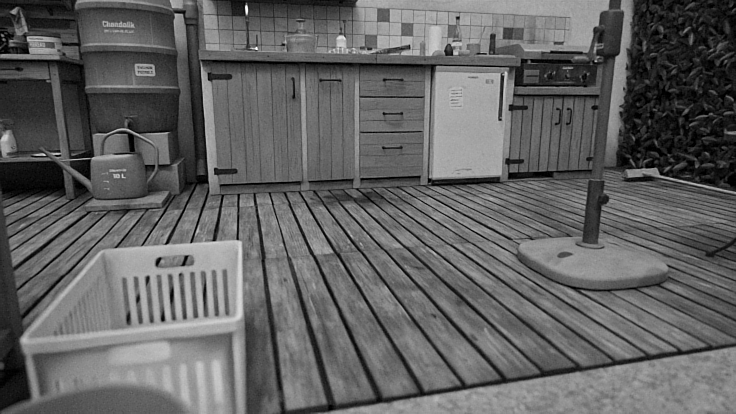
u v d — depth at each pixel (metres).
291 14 3.552
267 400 1.014
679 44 3.836
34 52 2.810
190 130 3.570
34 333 0.812
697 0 3.679
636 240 2.162
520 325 1.351
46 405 0.617
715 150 3.671
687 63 3.789
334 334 1.297
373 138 3.294
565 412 0.989
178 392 0.858
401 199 3.058
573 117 3.653
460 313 1.427
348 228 2.347
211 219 2.511
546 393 1.052
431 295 1.555
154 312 1.293
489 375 1.108
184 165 3.424
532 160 3.641
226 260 1.315
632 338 1.279
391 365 1.149
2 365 1.135
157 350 1.201
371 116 3.259
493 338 1.279
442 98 3.323
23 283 1.653
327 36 3.650
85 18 2.809
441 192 3.237
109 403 0.646
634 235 2.254
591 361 1.168
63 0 3.036
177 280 1.292
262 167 3.147
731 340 1.270
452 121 3.377
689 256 1.944
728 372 1.135
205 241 2.129
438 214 2.633
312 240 2.149
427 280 1.684
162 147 3.026
